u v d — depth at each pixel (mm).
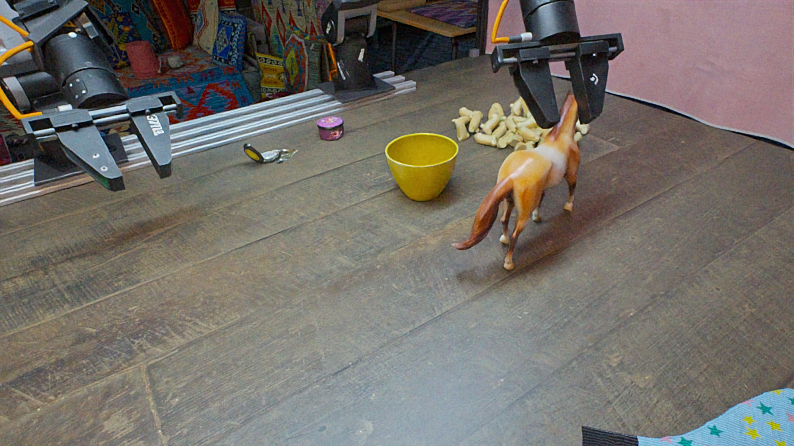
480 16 1138
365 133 842
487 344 440
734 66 739
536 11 519
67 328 483
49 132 467
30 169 739
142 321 486
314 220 622
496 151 760
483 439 365
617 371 410
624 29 874
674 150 734
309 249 572
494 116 800
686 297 478
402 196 661
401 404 393
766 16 684
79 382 428
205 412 396
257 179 721
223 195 686
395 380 412
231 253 572
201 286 526
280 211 644
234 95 2859
